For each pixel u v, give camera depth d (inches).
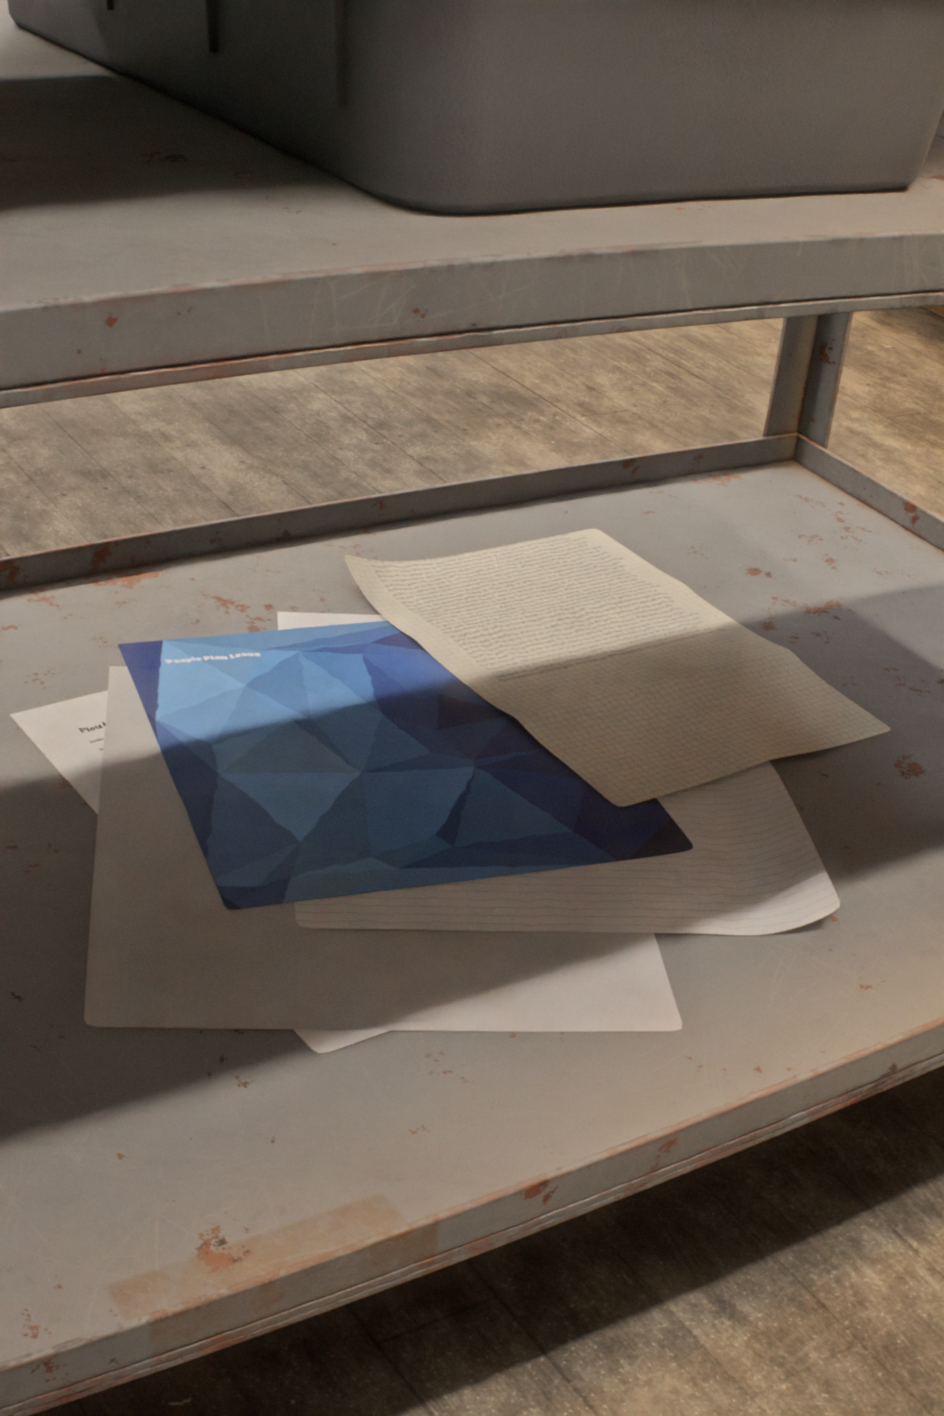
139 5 29.05
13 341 17.83
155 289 18.43
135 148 26.48
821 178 27.98
